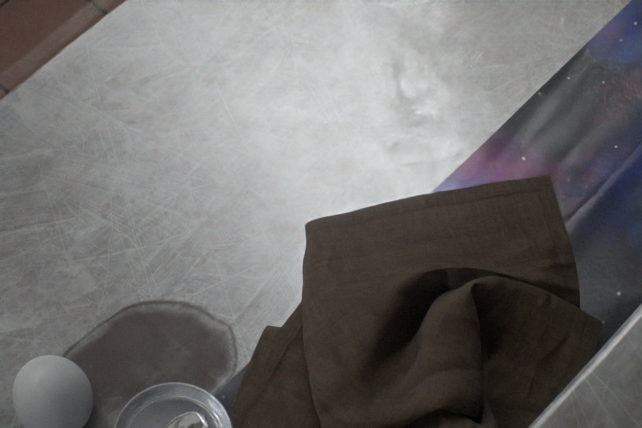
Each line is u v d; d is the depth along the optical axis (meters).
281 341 0.712
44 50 1.975
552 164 0.773
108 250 0.757
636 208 0.756
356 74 0.813
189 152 0.789
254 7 0.844
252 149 0.788
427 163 0.778
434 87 0.806
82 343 0.727
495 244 0.746
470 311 0.684
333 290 0.712
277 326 0.728
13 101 0.815
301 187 0.773
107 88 0.816
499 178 0.770
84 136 0.798
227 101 0.807
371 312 0.691
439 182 0.771
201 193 0.774
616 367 0.213
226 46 0.829
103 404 0.708
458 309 0.683
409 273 0.699
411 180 0.773
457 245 0.747
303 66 0.818
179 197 0.773
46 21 2.004
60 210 0.772
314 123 0.796
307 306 0.714
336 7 0.841
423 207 0.761
